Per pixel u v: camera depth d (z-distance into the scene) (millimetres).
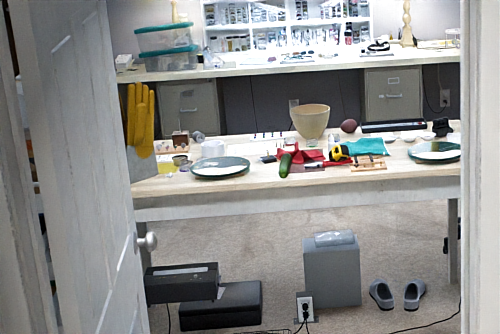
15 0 1554
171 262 4840
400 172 3560
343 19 6030
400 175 3564
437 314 4153
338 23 6138
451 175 3623
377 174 3553
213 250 4968
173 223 5377
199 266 3803
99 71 2193
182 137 4011
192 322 4088
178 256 4912
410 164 3640
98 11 2251
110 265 2133
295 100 6301
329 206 3617
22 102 5180
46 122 1630
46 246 4022
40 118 1626
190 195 3545
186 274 3733
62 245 1710
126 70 5741
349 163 3655
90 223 1948
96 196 2052
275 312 4243
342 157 3619
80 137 1913
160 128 6280
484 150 1576
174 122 5723
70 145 1812
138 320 2491
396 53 5871
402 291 4392
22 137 1575
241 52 6037
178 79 5614
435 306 4229
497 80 1536
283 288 4481
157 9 6010
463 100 1613
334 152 3619
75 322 1766
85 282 1844
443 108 6430
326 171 3603
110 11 5985
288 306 4295
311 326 4098
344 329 4058
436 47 5986
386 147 3870
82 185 1896
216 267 3786
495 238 1635
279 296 4399
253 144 3999
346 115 6378
